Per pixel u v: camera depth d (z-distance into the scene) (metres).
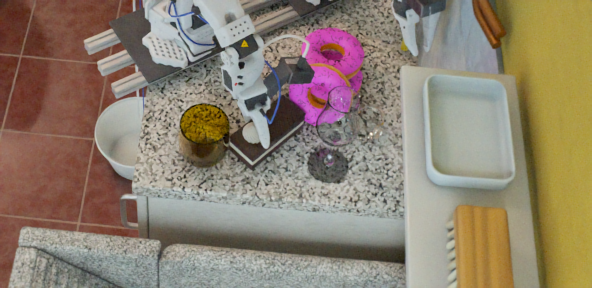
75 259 1.504
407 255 0.944
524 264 0.935
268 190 1.520
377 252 1.620
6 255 2.408
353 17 1.741
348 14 1.745
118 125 2.593
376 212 1.517
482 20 1.164
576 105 0.893
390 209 1.508
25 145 2.606
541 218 0.964
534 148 1.010
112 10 2.903
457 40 1.389
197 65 1.664
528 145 1.032
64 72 2.758
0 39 2.823
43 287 1.460
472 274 0.881
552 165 0.947
